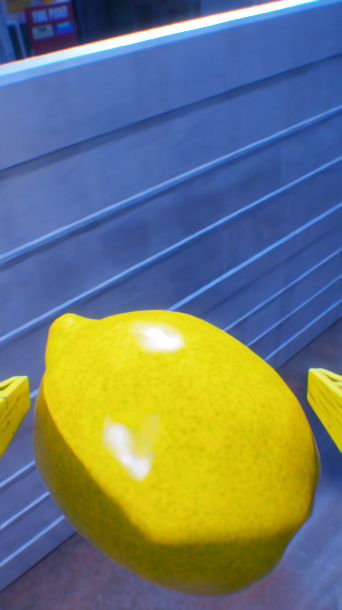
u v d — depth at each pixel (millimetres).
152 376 106
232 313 410
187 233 310
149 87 227
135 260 289
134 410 102
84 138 218
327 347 582
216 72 251
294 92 309
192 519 95
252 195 337
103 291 284
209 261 344
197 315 368
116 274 284
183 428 100
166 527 95
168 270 316
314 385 119
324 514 422
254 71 270
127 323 122
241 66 261
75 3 5272
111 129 225
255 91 283
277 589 378
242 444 100
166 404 102
